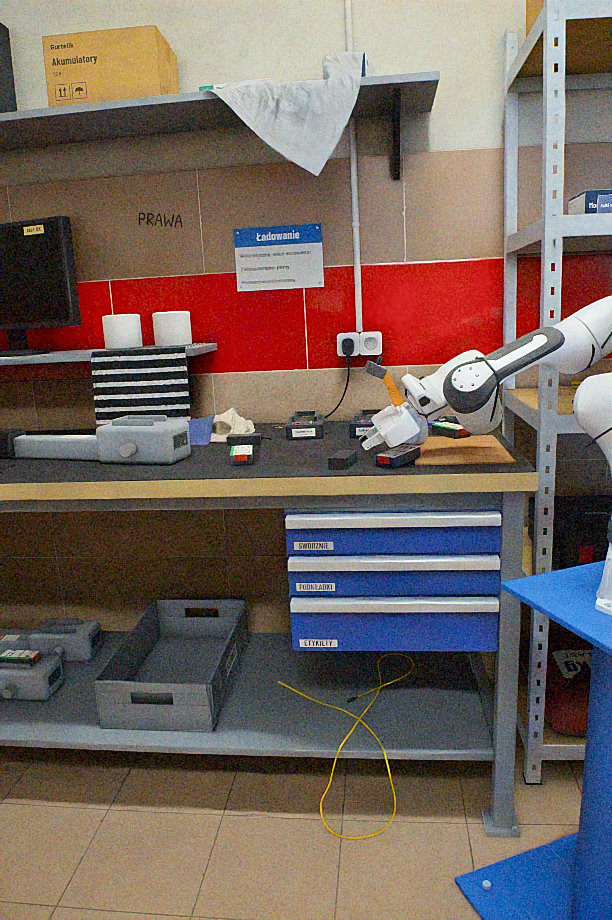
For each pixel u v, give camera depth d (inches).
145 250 79.41
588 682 70.74
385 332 78.73
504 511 55.23
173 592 89.60
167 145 76.47
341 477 54.50
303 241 77.21
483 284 76.29
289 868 59.58
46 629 81.87
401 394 80.23
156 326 73.47
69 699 73.53
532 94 71.21
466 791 68.13
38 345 83.55
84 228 79.54
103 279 80.75
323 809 66.73
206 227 78.05
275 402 82.08
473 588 56.78
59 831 65.09
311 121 63.39
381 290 77.65
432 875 57.97
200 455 65.08
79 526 88.80
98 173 78.01
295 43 72.51
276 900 56.23
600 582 45.80
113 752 77.20
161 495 56.52
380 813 65.78
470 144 73.09
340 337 77.40
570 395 70.67
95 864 60.84
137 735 66.60
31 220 72.73
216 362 81.69
